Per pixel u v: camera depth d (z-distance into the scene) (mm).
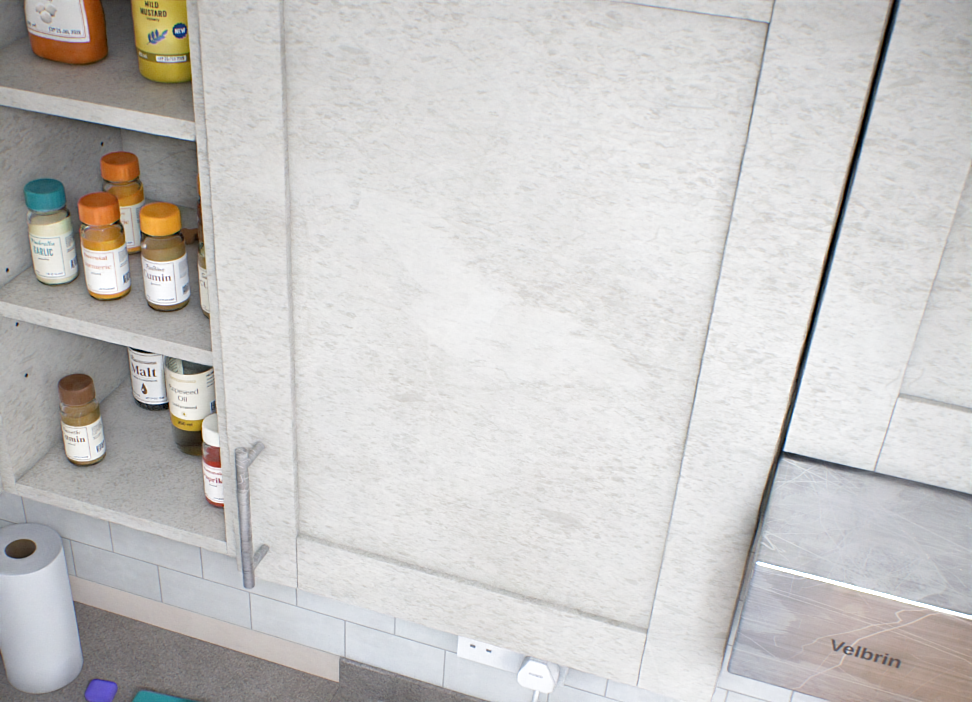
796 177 862
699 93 862
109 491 1374
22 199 1271
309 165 1006
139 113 1066
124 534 1822
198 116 1032
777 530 912
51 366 1394
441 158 960
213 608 1843
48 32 1136
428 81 929
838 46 806
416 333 1060
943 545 904
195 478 1398
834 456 973
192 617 1885
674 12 838
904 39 789
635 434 1038
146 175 1434
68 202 1349
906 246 862
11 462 1365
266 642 1855
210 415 1320
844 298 899
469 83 918
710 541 1061
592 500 1092
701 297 947
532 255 979
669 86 867
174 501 1363
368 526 1207
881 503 942
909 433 939
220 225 1061
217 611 1843
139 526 1347
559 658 1203
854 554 893
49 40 1141
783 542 901
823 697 930
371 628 1743
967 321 884
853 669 905
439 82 926
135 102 1081
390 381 1099
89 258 1227
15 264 1286
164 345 1204
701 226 916
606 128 900
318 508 1218
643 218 928
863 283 887
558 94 899
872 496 948
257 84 973
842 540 905
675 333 972
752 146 861
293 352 1118
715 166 887
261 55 958
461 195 972
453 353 1058
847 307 902
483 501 1137
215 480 1330
